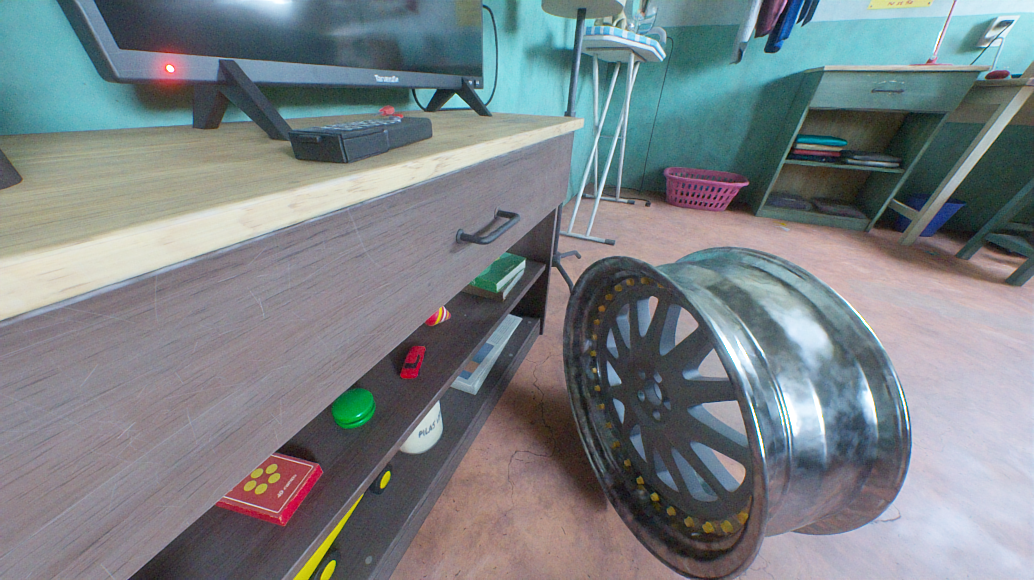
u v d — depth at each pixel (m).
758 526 0.328
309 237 0.220
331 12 0.398
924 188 1.986
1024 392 0.907
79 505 0.152
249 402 0.212
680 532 0.494
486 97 1.026
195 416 0.186
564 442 0.737
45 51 0.317
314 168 0.234
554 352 0.985
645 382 0.575
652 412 0.565
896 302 1.285
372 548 0.501
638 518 0.562
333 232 0.236
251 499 0.362
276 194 0.182
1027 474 0.709
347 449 0.434
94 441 0.151
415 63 0.535
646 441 0.570
